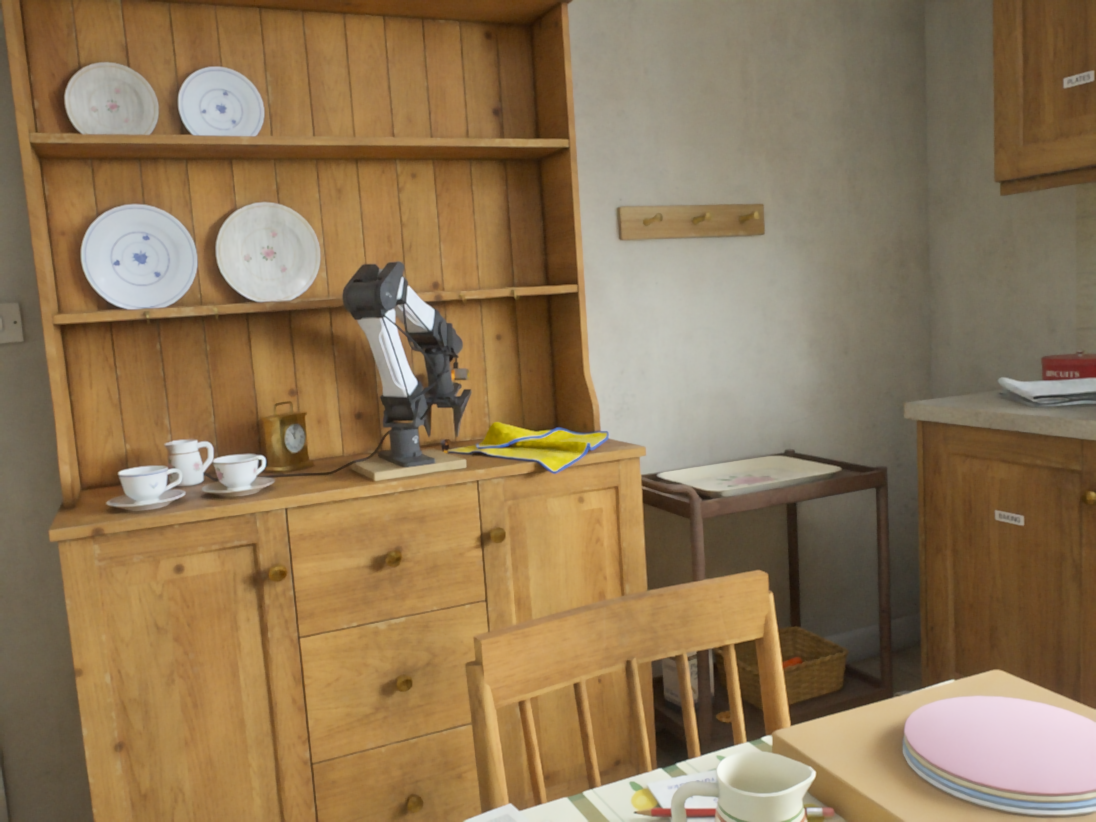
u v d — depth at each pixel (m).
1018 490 2.063
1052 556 2.002
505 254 2.348
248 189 2.084
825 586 2.910
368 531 1.838
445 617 1.919
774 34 2.670
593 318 2.504
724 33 2.601
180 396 2.060
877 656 2.993
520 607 1.995
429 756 1.929
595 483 2.039
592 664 1.011
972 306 2.845
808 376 2.818
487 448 2.137
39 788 2.038
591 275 2.491
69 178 1.938
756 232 2.679
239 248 2.078
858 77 2.806
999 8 2.291
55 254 1.938
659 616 1.046
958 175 2.841
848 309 2.861
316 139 1.962
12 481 1.970
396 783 1.904
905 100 2.888
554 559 2.014
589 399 2.247
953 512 2.248
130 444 2.025
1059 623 2.004
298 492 1.794
